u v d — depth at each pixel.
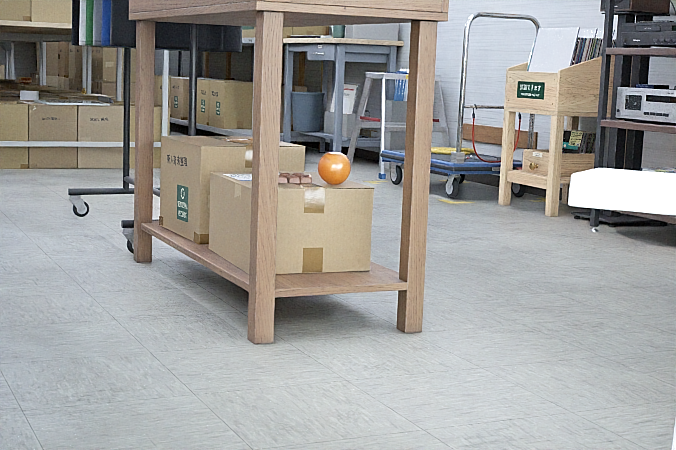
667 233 4.283
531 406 2.003
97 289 2.856
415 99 2.441
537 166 4.803
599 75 4.638
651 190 1.279
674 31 3.876
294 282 2.447
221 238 2.721
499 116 5.710
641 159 4.538
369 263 2.615
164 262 3.268
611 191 1.301
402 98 6.493
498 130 5.690
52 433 1.762
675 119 3.882
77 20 3.926
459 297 2.933
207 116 8.200
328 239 2.566
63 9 5.587
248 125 7.948
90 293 2.805
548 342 2.482
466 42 4.982
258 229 2.326
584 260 3.590
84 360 2.189
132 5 3.138
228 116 7.875
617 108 4.165
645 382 2.189
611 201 1.302
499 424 1.894
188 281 3.004
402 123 6.316
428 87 2.445
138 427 1.807
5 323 2.462
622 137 4.480
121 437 1.756
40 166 5.757
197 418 1.863
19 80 9.457
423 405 1.984
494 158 5.260
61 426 1.797
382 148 5.924
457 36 6.069
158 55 10.153
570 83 4.583
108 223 3.983
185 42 3.514
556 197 4.638
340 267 2.588
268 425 1.842
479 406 1.991
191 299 2.781
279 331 2.487
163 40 3.479
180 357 2.239
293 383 2.088
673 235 4.235
